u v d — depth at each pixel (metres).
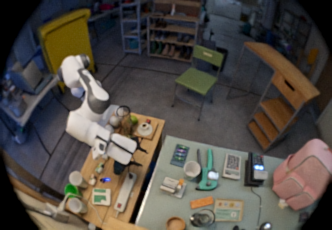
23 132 1.582
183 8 2.391
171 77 2.641
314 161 0.468
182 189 0.756
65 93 2.314
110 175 0.812
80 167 1.528
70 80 0.603
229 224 0.629
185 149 0.923
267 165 0.856
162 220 0.653
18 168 0.440
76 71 0.594
